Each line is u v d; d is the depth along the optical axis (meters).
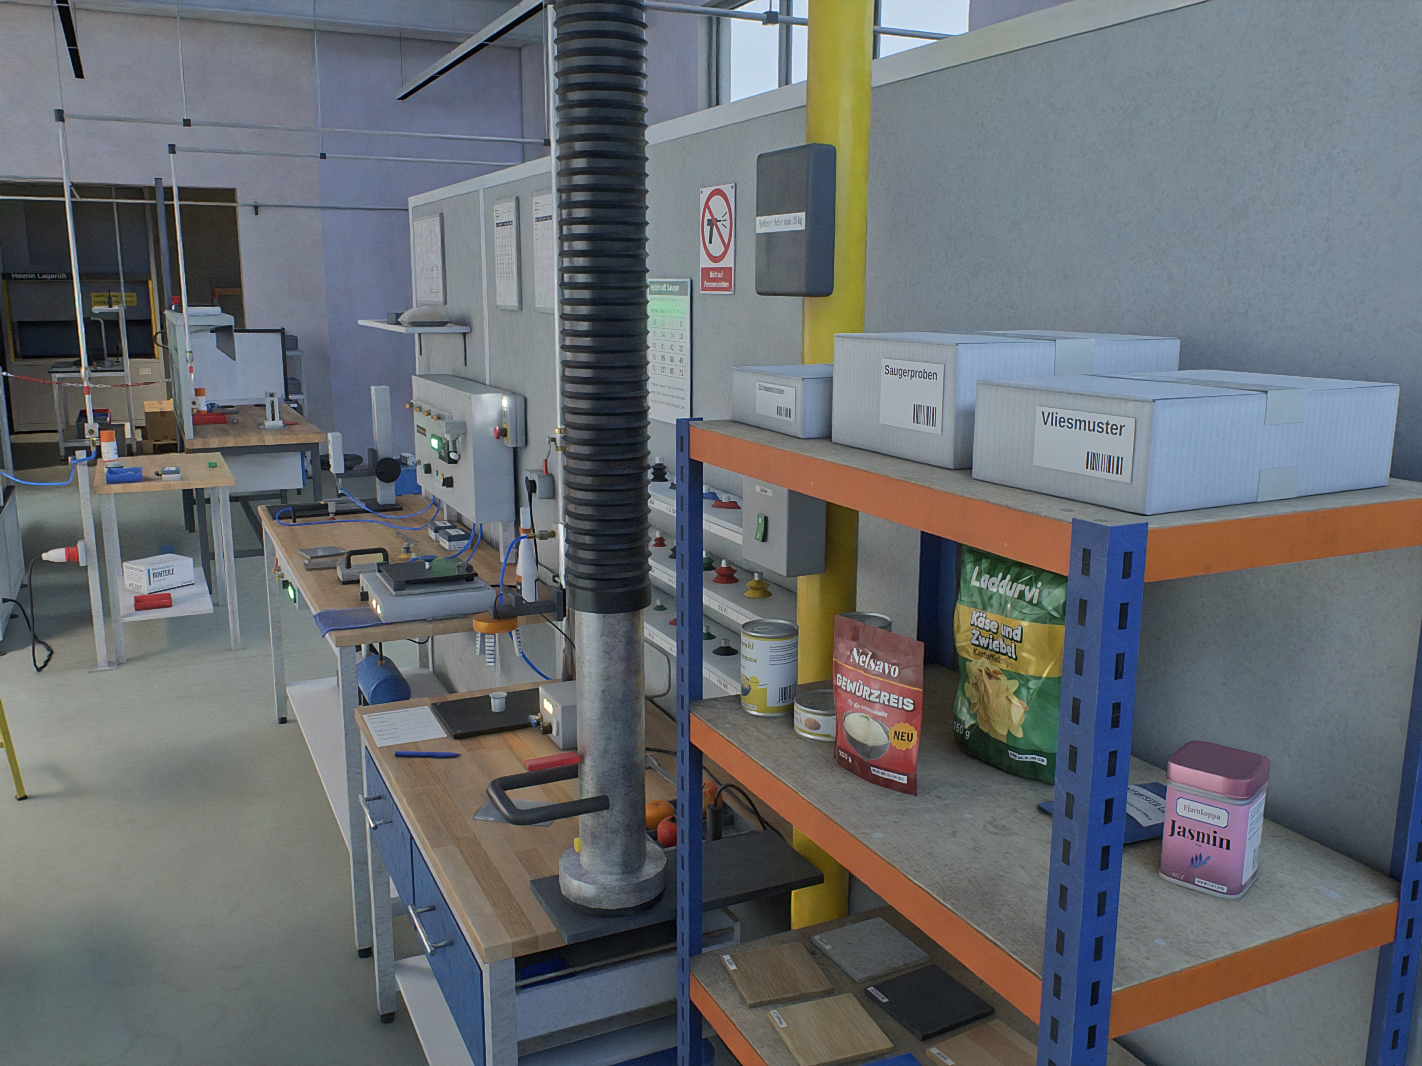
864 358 1.247
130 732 4.805
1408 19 1.069
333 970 3.149
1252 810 1.084
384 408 4.652
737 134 2.235
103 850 3.808
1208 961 0.994
